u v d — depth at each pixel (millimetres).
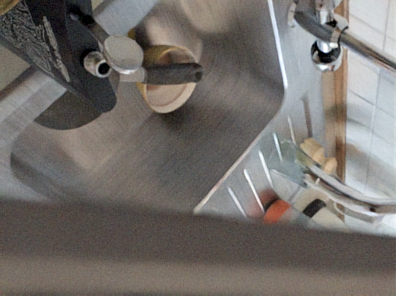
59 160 719
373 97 942
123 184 782
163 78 660
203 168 798
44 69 355
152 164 795
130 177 786
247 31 721
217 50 823
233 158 807
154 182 786
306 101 911
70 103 627
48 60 337
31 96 421
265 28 687
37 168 696
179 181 789
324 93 966
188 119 821
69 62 322
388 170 1174
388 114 961
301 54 782
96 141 756
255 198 980
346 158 1272
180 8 749
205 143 811
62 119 607
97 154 774
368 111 999
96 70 321
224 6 700
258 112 833
